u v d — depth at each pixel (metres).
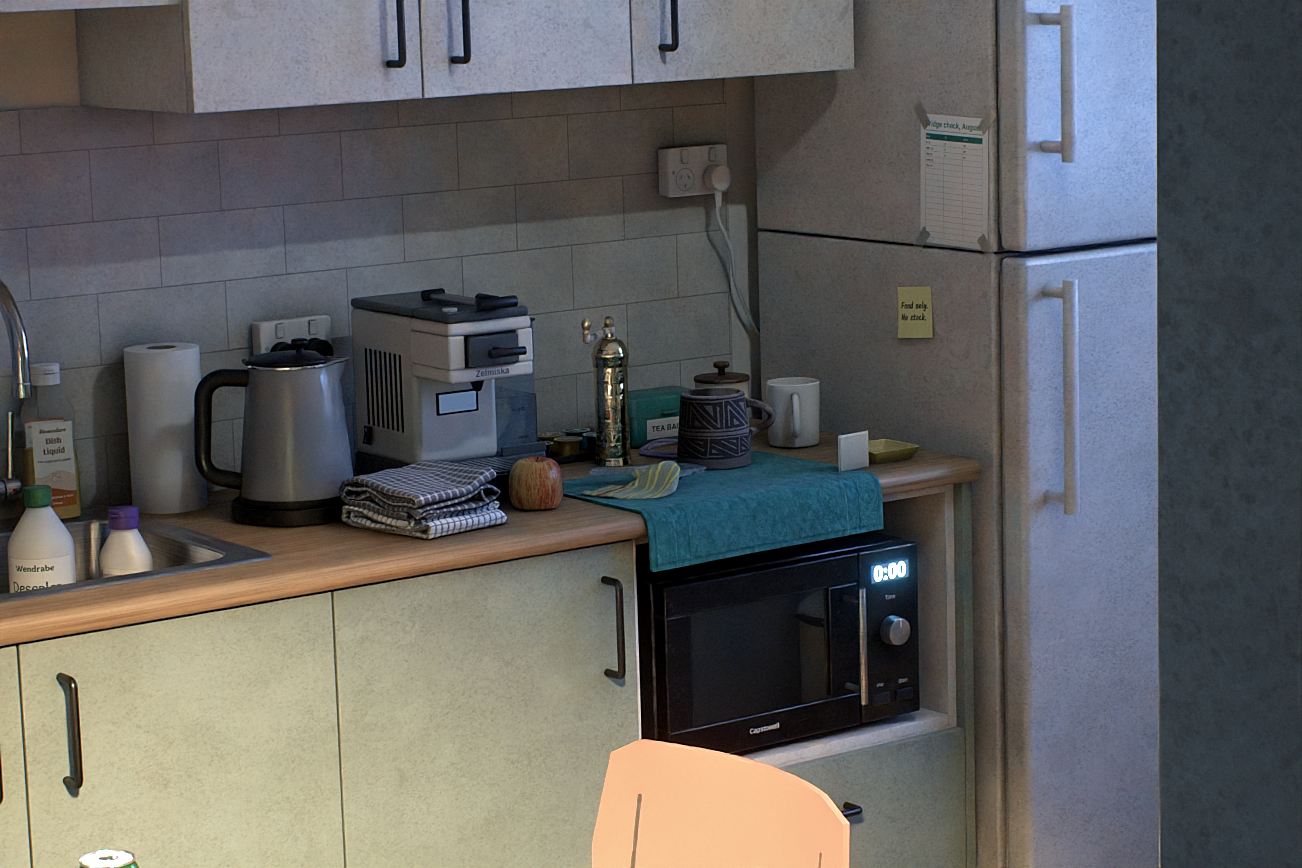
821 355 4.882
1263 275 0.676
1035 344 4.517
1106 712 4.689
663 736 4.353
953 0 4.536
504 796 4.160
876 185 4.725
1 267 4.265
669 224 4.922
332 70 4.165
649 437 4.757
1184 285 0.695
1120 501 4.655
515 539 4.104
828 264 4.841
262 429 4.219
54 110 4.284
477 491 4.139
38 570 4.078
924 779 4.603
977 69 4.512
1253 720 0.694
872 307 4.767
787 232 4.932
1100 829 4.710
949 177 4.585
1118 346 4.616
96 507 4.381
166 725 3.848
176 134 4.397
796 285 4.911
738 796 3.282
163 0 4.029
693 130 4.928
